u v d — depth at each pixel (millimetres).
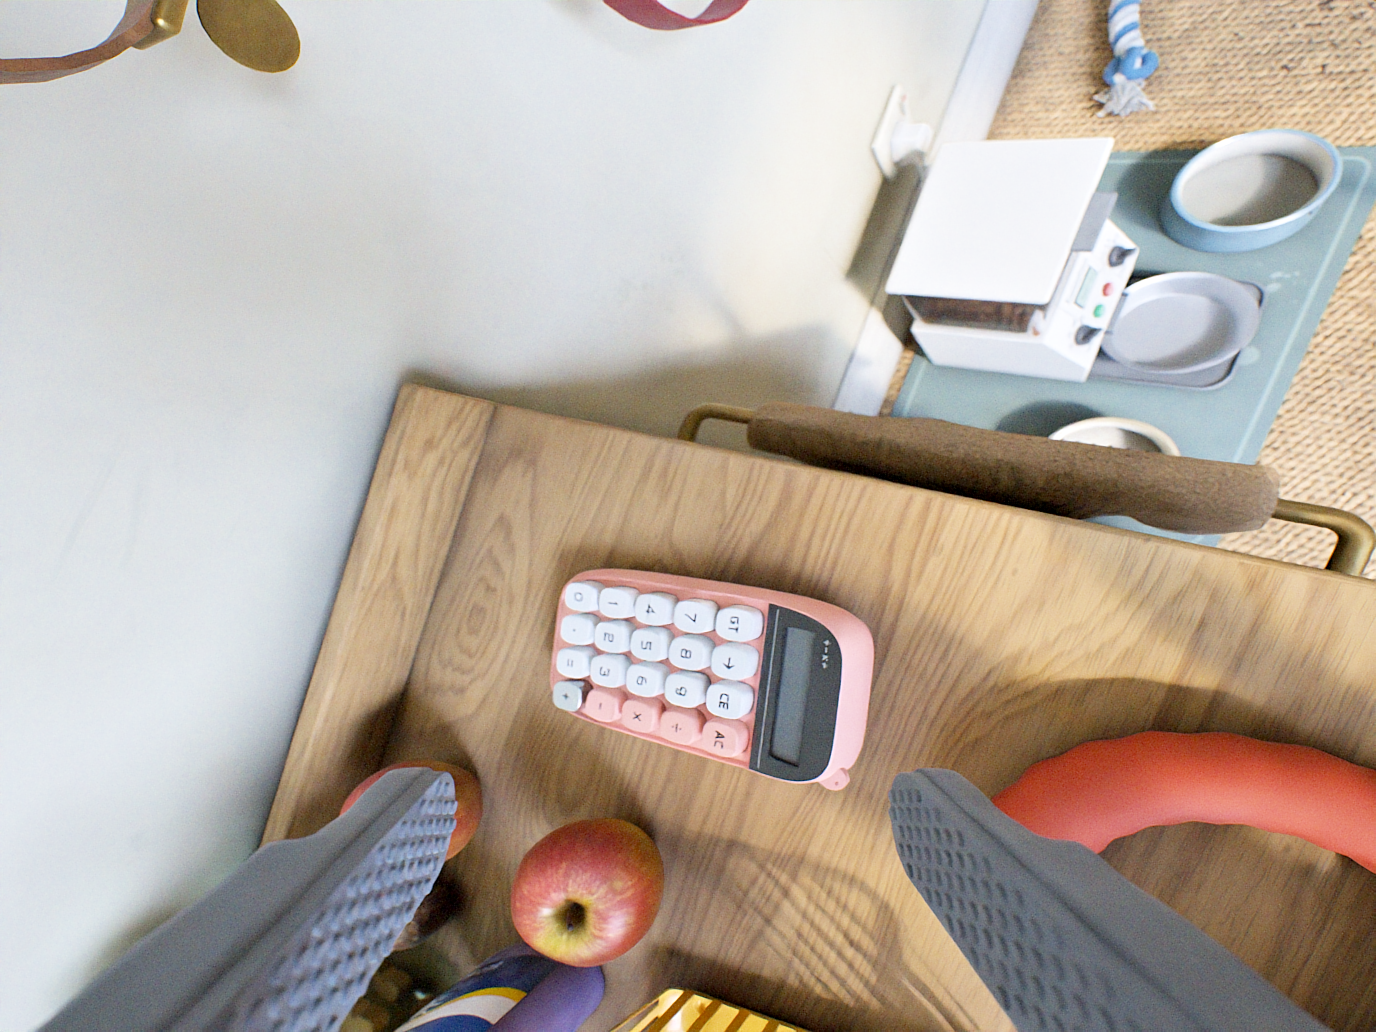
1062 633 233
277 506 313
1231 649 211
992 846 96
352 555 329
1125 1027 65
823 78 590
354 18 268
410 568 347
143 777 306
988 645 243
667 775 299
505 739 342
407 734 374
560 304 420
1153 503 306
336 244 293
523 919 254
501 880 338
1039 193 634
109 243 230
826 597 271
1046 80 977
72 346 232
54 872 289
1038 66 983
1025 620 238
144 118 226
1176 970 68
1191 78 896
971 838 99
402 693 378
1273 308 839
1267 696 207
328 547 344
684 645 267
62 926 300
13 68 153
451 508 356
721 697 257
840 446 375
